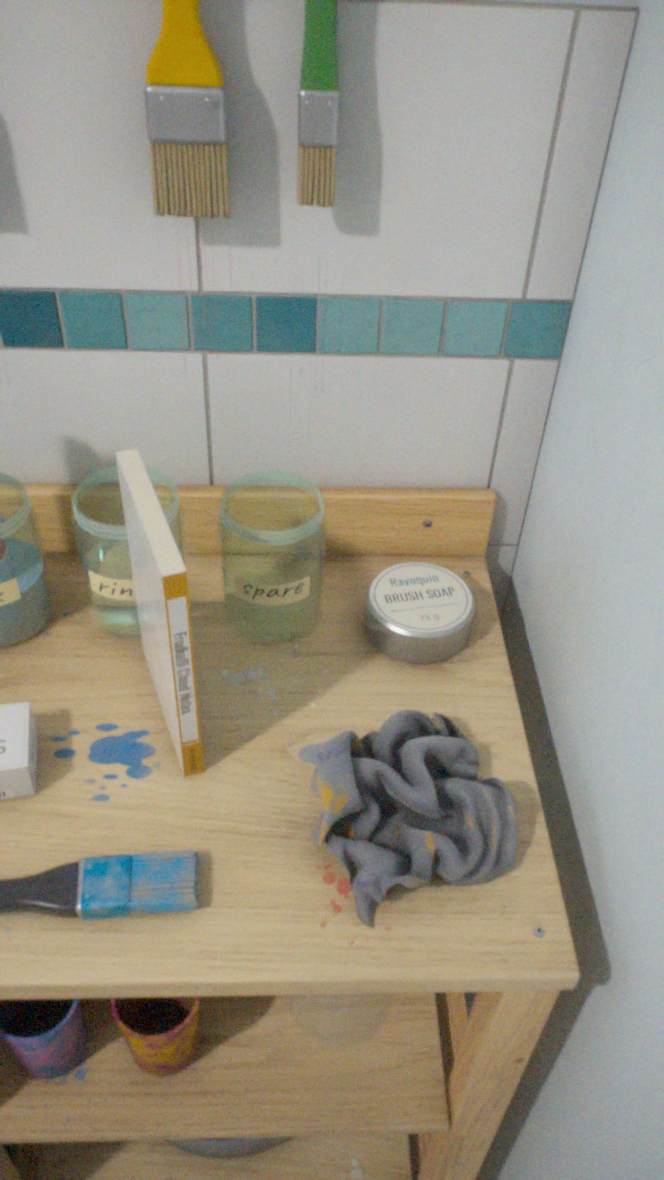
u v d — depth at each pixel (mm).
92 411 797
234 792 695
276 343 760
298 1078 845
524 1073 883
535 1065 845
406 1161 1068
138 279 719
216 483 851
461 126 653
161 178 635
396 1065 856
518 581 917
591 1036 693
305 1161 1064
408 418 812
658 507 575
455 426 819
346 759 654
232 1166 1058
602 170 679
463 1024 900
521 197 688
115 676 772
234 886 640
